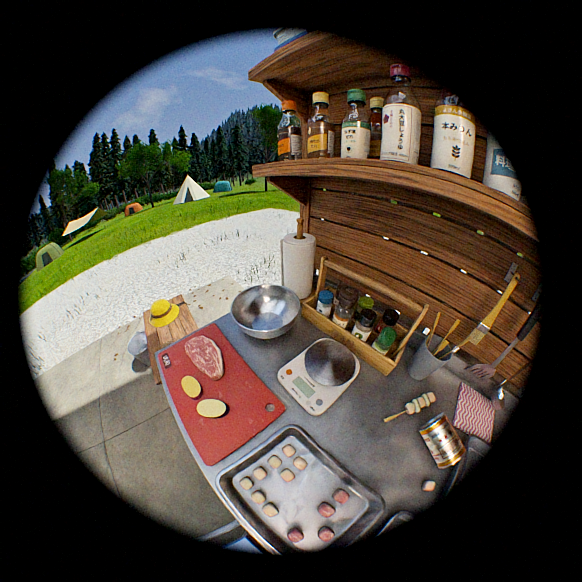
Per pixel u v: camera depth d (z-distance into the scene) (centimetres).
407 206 35.6
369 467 20.6
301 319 56.1
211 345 44.0
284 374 38.5
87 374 97.9
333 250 57.4
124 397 92.4
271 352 46.0
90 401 78.2
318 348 43.2
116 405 84.7
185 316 116.8
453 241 26.9
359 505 14.3
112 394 91.1
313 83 25.8
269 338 45.5
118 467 46.5
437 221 28.3
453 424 21.7
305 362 40.1
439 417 22.6
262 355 45.3
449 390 29.3
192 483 55.1
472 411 21.7
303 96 32.4
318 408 31.3
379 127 22.2
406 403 30.3
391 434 25.3
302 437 26.1
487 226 18.8
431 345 34.5
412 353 41.6
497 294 20.6
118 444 60.5
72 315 161.9
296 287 58.8
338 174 24.7
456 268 31.0
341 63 15.5
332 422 30.0
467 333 29.4
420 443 21.5
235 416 30.7
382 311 49.1
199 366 38.4
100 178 2012.5
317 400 32.6
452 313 32.2
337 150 38.5
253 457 23.0
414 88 14.3
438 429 18.9
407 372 37.0
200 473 61.6
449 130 9.9
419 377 33.4
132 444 64.8
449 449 14.7
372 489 16.6
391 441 24.0
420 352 32.8
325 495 17.3
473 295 26.2
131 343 115.4
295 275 56.0
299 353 45.5
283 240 55.2
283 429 26.6
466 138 8.8
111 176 2264.3
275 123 1151.8
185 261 291.1
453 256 28.1
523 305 14.6
